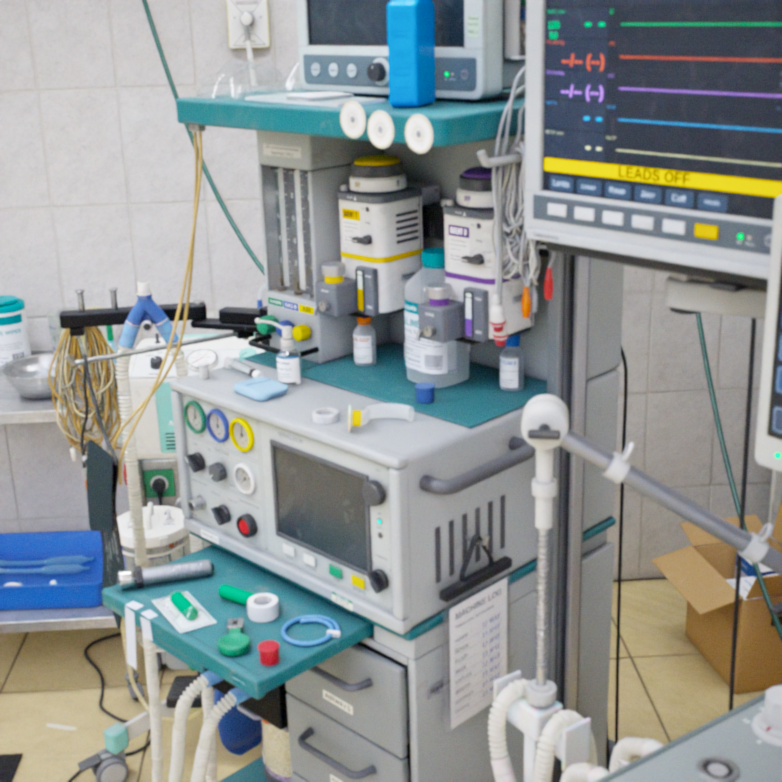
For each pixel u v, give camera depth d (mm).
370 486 1647
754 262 1292
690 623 3174
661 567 3071
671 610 3348
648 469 3411
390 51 1583
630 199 1403
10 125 2994
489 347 1968
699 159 1319
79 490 3333
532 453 1742
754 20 1229
